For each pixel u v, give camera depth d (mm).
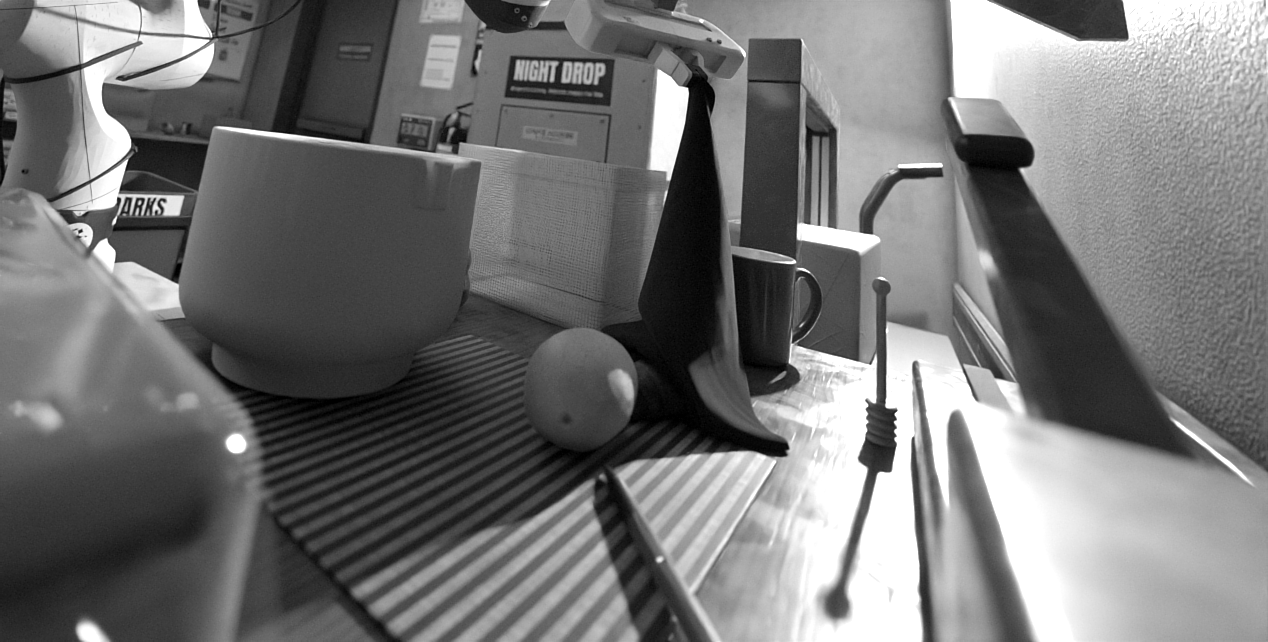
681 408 358
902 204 1629
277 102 3538
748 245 679
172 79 669
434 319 344
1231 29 291
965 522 86
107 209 587
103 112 584
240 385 324
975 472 94
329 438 280
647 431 336
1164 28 366
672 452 314
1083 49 524
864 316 760
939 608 170
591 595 199
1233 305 290
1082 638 56
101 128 578
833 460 328
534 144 1765
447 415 324
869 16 1835
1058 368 161
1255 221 272
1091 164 508
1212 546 75
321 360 303
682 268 404
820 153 1219
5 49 519
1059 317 183
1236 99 288
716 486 283
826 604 209
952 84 1586
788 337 495
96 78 576
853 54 1829
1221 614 61
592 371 304
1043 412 151
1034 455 101
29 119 549
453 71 2785
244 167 326
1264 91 265
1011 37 831
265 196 316
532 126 1789
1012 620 60
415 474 261
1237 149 287
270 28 3843
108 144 585
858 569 231
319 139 495
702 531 245
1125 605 62
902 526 266
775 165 690
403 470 263
